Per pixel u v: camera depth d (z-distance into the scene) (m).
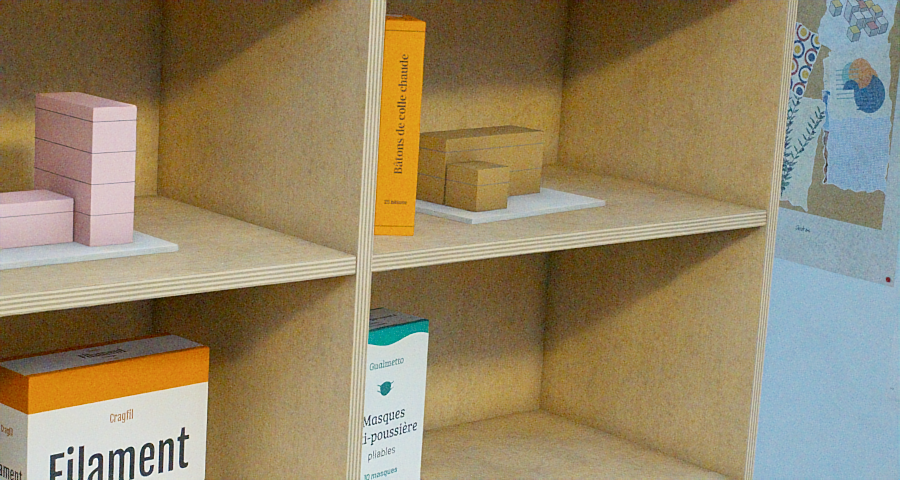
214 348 1.952
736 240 2.187
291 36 1.810
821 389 3.483
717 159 2.198
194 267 1.668
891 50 3.307
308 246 1.789
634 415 2.332
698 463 2.258
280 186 1.843
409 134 1.849
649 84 2.269
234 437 1.937
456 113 2.272
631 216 2.054
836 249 3.431
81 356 1.792
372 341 1.980
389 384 2.013
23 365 1.749
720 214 2.101
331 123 1.774
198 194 1.951
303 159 1.811
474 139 2.036
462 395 2.364
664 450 2.298
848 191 3.401
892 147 3.322
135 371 1.796
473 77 2.279
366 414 1.993
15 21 1.866
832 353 3.458
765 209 2.151
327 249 1.781
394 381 2.018
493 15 2.282
